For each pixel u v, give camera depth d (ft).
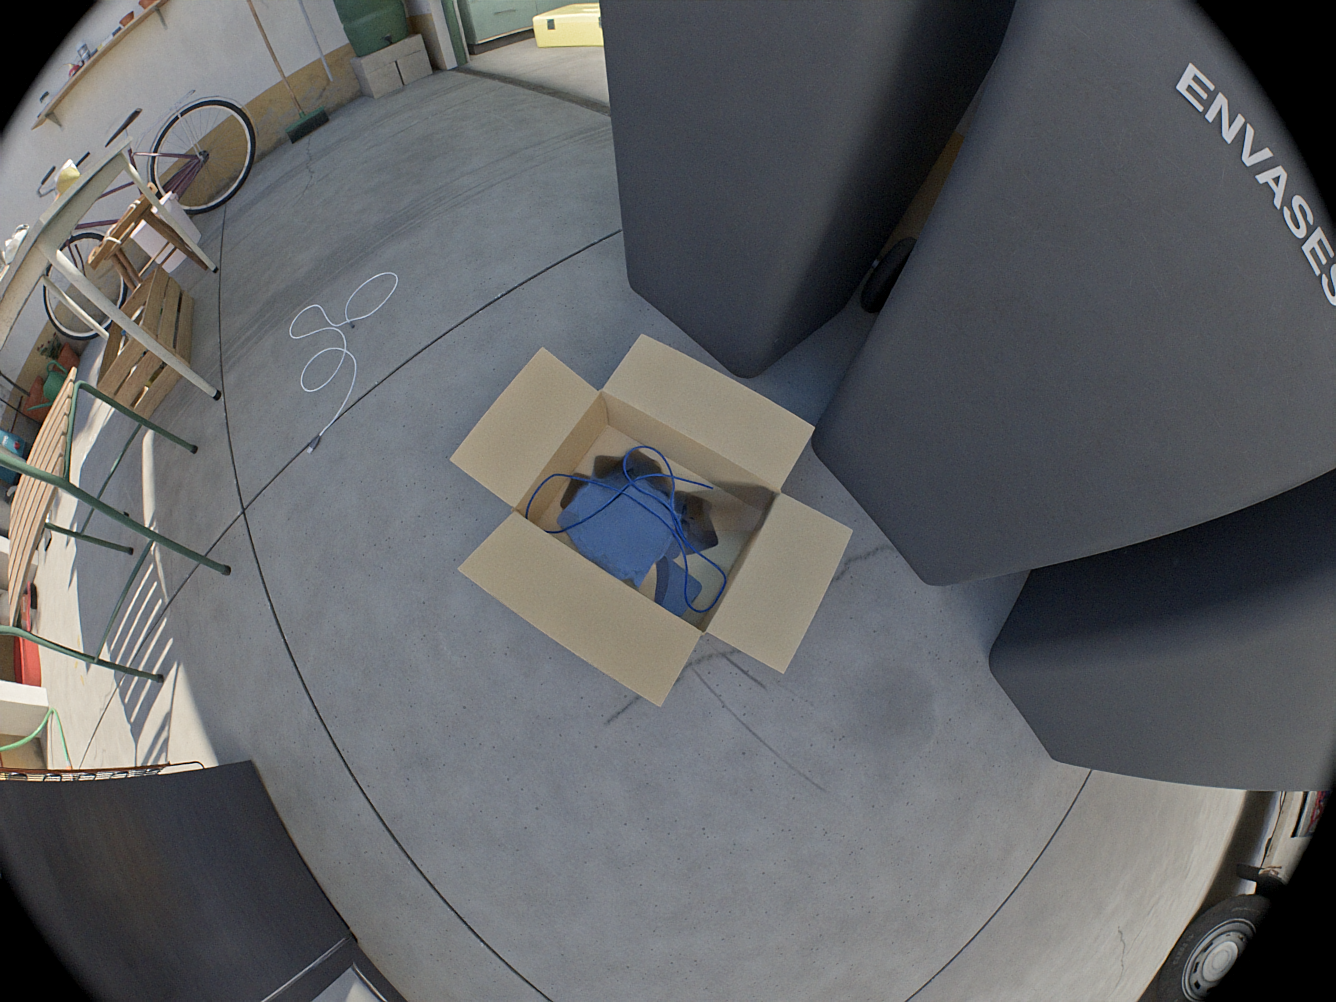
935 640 1.970
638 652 1.573
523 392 1.893
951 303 1.055
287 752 1.721
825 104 0.880
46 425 0.848
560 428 1.961
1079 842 1.395
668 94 1.250
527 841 1.666
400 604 2.039
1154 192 0.301
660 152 1.559
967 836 1.573
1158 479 0.646
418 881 1.540
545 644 1.992
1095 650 1.131
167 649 1.837
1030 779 1.641
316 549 2.127
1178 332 0.427
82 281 0.844
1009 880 1.408
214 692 1.785
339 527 2.172
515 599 1.597
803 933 1.459
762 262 1.642
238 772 1.479
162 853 0.644
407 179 3.410
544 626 1.556
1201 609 0.607
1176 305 0.400
